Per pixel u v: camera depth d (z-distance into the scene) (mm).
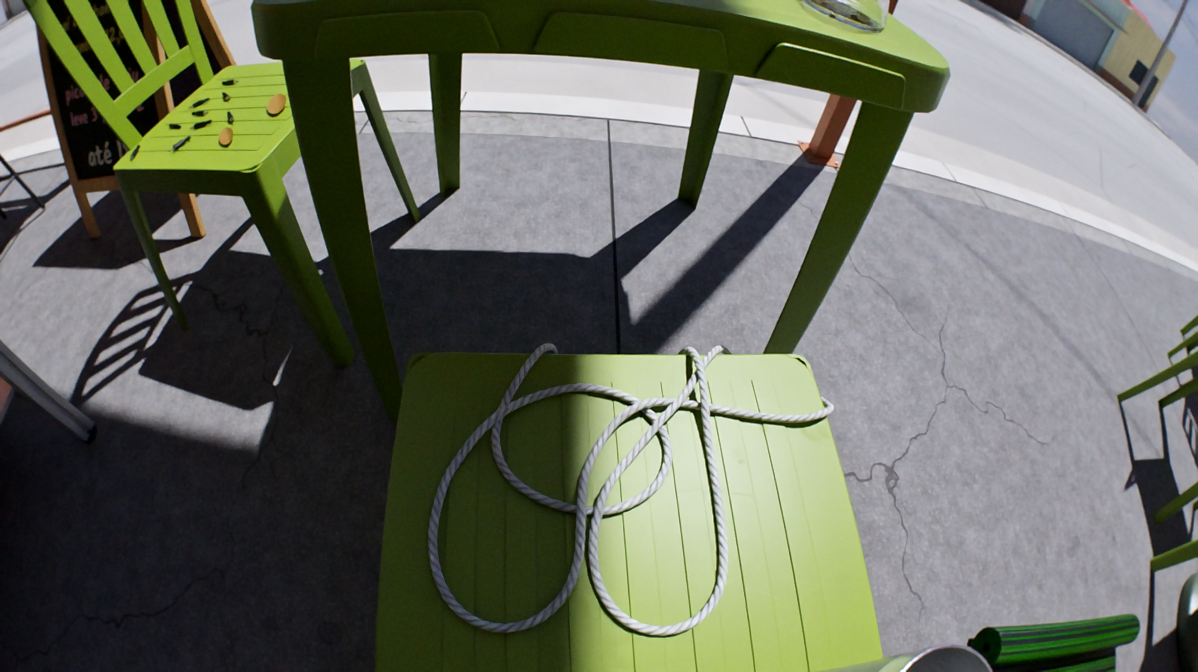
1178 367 771
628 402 400
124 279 929
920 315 1126
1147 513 741
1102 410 976
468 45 309
